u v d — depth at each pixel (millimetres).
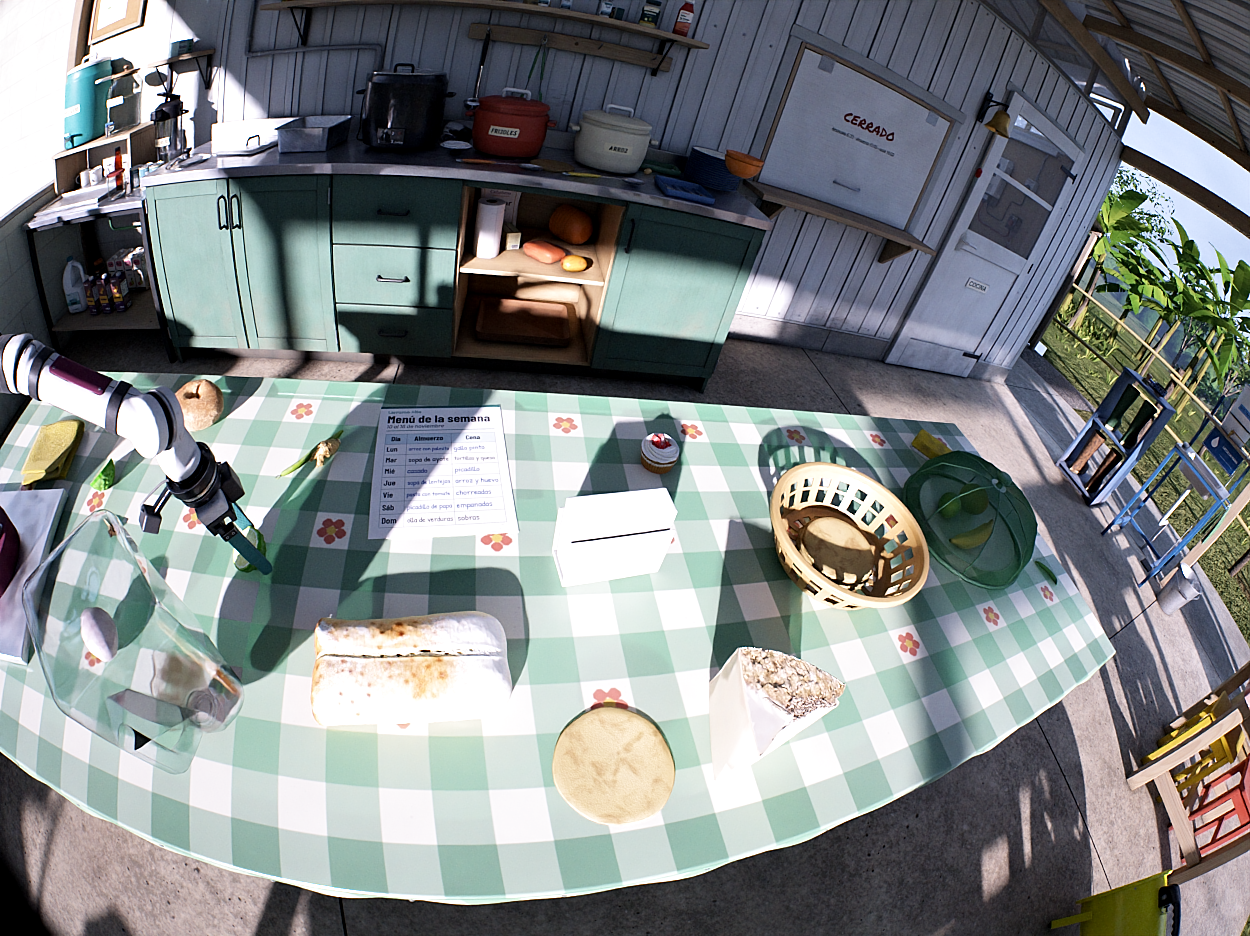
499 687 471
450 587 579
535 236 2158
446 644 477
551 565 654
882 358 3455
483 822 378
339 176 1337
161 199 1054
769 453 983
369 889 273
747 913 822
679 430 958
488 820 381
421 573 578
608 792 442
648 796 449
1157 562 2249
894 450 1130
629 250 1853
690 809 450
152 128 1101
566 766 452
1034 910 792
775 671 495
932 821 1079
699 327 2179
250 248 1357
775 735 438
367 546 576
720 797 468
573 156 1947
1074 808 1105
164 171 1014
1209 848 684
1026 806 1123
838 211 2454
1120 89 2165
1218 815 857
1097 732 1391
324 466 641
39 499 306
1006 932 743
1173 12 1039
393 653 446
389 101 1338
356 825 321
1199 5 793
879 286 3022
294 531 545
